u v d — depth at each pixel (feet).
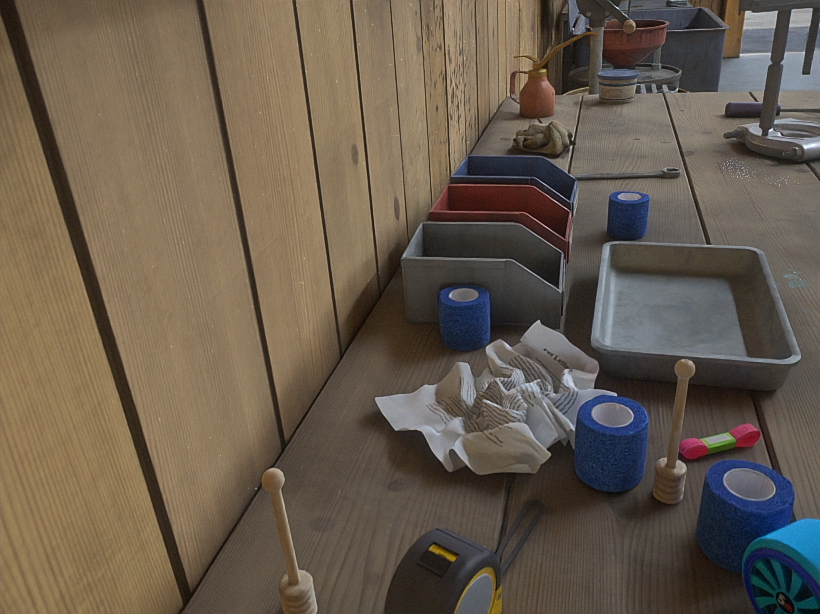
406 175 3.044
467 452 1.755
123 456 1.277
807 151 3.704
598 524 1.577
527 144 4.235
